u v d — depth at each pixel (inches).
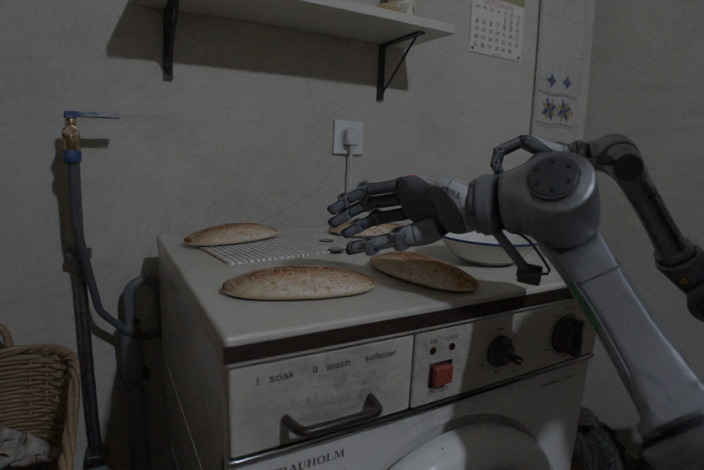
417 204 21.13
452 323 21.21
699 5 48.90
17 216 32.69
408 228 20.60
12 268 33.06
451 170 52.33
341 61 43.39
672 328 53.79
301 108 42.24
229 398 16.65
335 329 18.00
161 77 35.98
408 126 48.41
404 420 21.41
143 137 36.10
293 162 42.77
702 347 50.81
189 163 38.20
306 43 41.39
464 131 52.32
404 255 25.23
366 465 20.74
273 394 17.45
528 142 35.56
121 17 33.82
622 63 57.52
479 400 23.85
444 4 48.05
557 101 58.79
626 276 16.53
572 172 16.23
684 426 13.07
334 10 34.57
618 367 15.46
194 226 39.29
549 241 17.88
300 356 17.81
